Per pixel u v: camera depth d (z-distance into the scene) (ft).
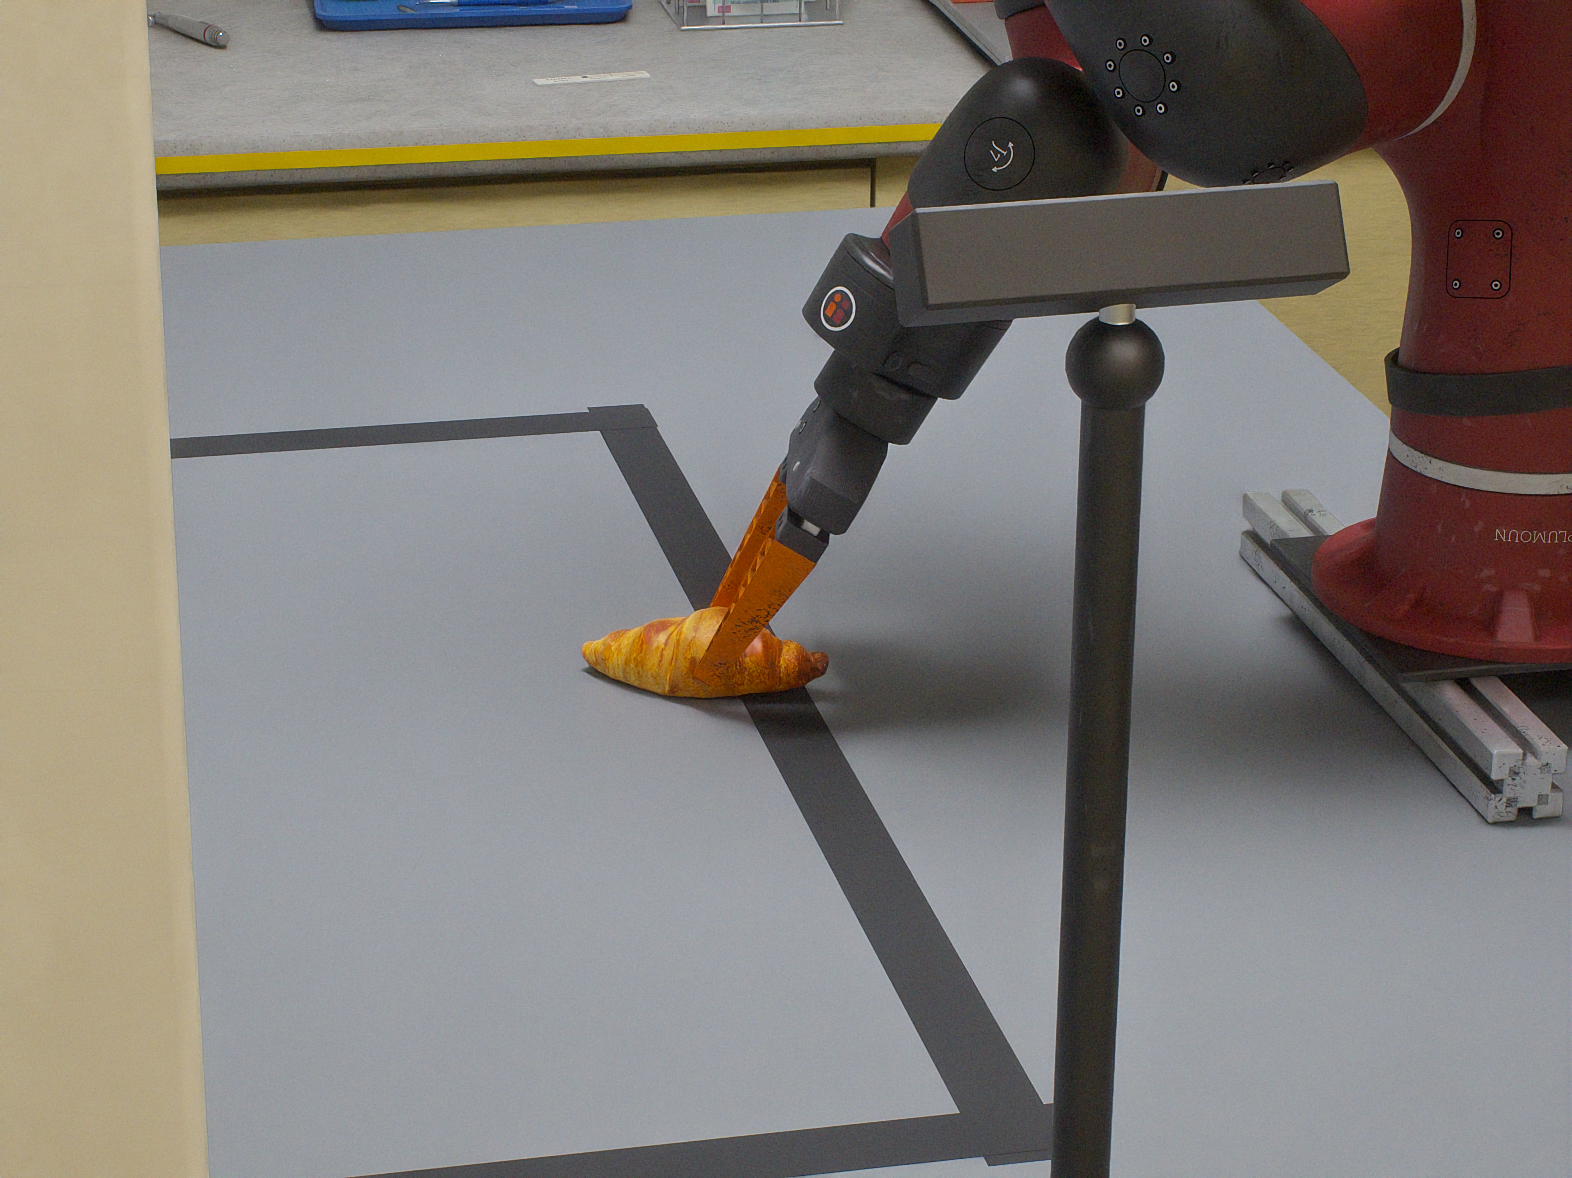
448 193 10.323
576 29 11.248
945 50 11.052
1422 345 6.646
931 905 6.037
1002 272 3.382
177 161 10.085
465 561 7.399
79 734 1.483
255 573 7.330
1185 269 3.425
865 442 6.574
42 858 1.499
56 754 1.484
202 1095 1.557
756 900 6.048
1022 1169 5.283
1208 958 5.877
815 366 8.524
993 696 6.812
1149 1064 5.564
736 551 6.959
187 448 7.980
